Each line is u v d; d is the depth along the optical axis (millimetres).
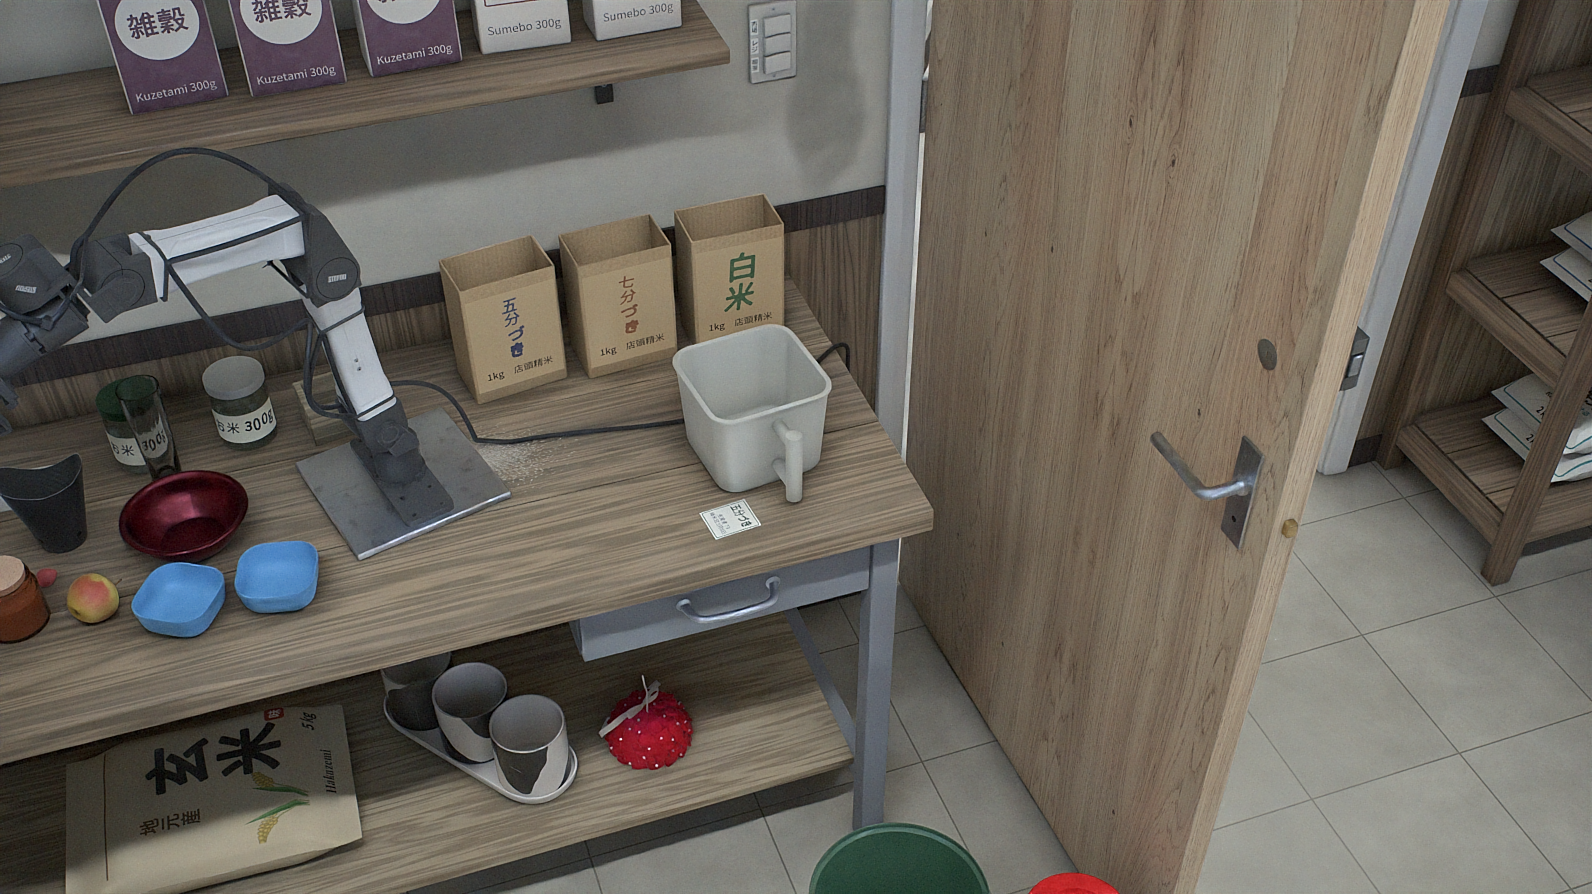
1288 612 3187
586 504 2247
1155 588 2229
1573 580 3248
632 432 2357
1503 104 2899
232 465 2308
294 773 2567
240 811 2512
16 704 1991
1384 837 2804
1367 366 3284
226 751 2597
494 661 2852
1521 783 2886
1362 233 1646
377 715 2765
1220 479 1998
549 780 2611
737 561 2172
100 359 2340
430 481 2251
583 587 2132
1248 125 1759
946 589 2997
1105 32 1985
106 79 2056
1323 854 2779
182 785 2549
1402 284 3181
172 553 2103
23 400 2348
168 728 2746
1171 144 1911
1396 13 1501
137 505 2182
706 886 2737
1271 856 2777
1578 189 3156
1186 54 1835
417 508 2212
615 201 2464
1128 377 2150
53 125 1975
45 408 2368
